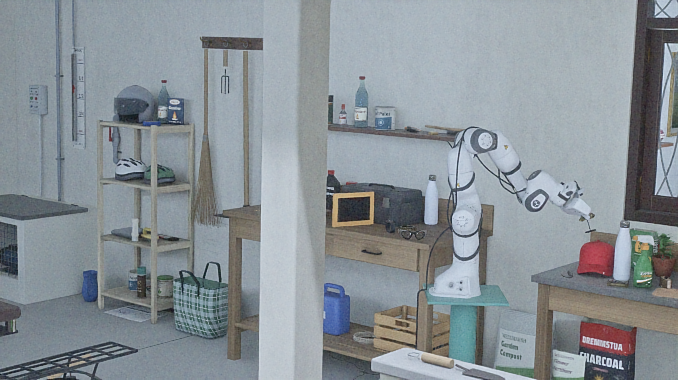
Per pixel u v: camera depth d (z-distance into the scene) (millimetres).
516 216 5483
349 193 5572
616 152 5105
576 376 4795
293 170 3462
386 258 5345
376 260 5386
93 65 7533
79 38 7604
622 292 4526
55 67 7811
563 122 5266
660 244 4763
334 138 6202
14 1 8053
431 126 5683
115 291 7181
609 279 4748
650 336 5083
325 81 3518
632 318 4546
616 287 4595
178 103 6882
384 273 6060
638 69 5014
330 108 6066
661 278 4617
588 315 4674
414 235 5368
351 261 6206
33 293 7297
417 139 5830
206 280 6710
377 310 6117
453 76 5646
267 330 3603
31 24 7946
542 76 5316
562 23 5221
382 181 6009
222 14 6683
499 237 5559
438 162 5757
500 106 5483
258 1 6480
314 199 3540
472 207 4569
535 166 5387
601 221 5187
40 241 7295
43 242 7315
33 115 8036
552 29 5258
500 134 4619
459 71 5620
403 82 5854
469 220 4492
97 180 7065
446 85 5679
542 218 5389
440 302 4496
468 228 4503
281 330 3562
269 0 3460
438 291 4612
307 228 3528
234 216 5957
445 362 3197
